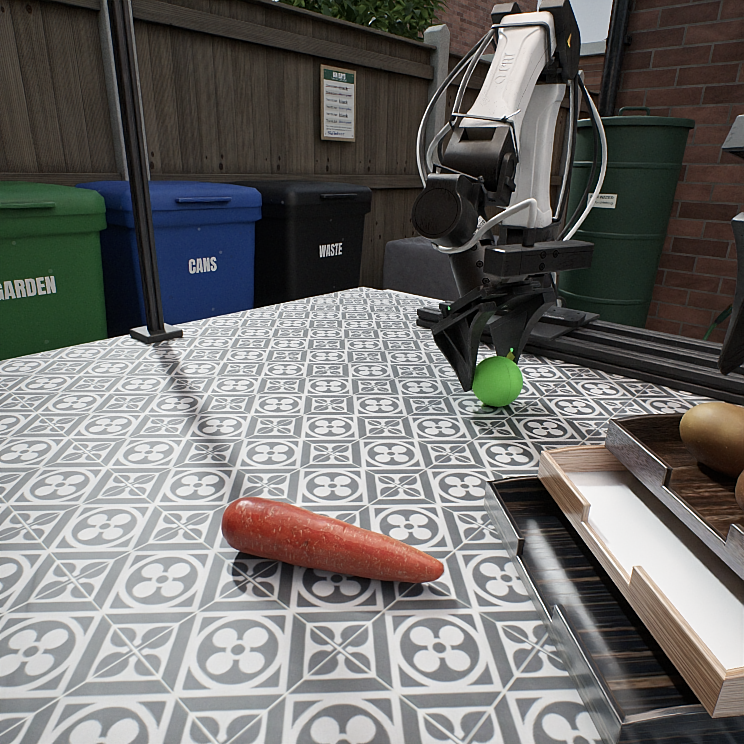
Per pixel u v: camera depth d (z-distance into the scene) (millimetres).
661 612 295
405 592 370
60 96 1929
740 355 442
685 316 2515
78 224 1486
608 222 2161
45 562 388
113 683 300
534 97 766
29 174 1881
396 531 431
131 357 793
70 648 321
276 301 2200
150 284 850
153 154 2211
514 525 401
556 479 422
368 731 278
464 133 651
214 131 2374
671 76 2328
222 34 2254
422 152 707
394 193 3314
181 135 2281
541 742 275
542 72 745
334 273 2282
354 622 344
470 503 469
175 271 1772
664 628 293
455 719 285
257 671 309
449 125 665
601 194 2146
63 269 1509
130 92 764
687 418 407
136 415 614
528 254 536
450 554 407
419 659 320
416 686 303
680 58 2292
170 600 358
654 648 324
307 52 2574
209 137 2368
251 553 386
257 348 845
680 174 2393
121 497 465
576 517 390
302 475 505
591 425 619
